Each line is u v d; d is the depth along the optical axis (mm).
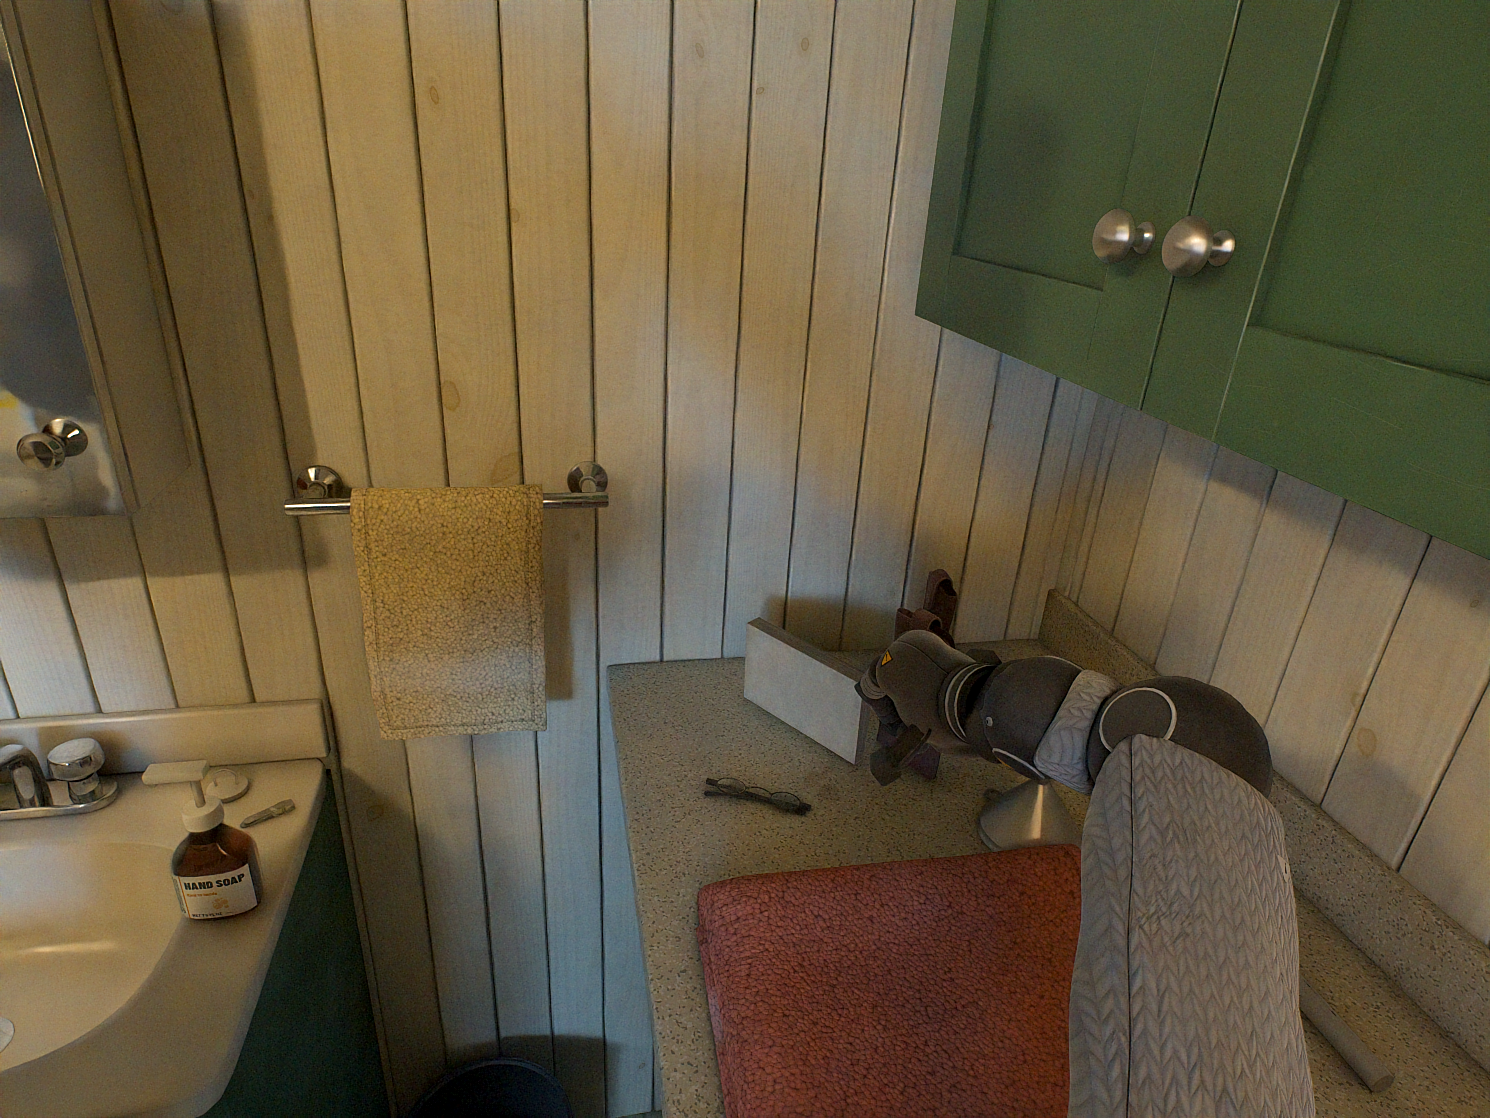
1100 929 391
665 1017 667
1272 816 409
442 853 1202
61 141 695
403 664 974
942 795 923
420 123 840
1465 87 384
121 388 777
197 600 986
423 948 1264
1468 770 681
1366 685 767
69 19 714
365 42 804
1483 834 672
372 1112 1265
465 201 875
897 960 686
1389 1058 666
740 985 660
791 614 1156
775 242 953
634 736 990
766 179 925
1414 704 722
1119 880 398
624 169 893
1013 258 757
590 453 1010
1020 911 731
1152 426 1022
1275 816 412
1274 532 856
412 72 828
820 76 894
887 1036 626
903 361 1042
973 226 824
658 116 879
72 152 711
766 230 946
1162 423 1006
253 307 875
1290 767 847
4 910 944
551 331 944
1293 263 475
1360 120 433
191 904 830
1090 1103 345
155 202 822
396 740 1113
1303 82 455
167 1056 722
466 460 983
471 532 924
